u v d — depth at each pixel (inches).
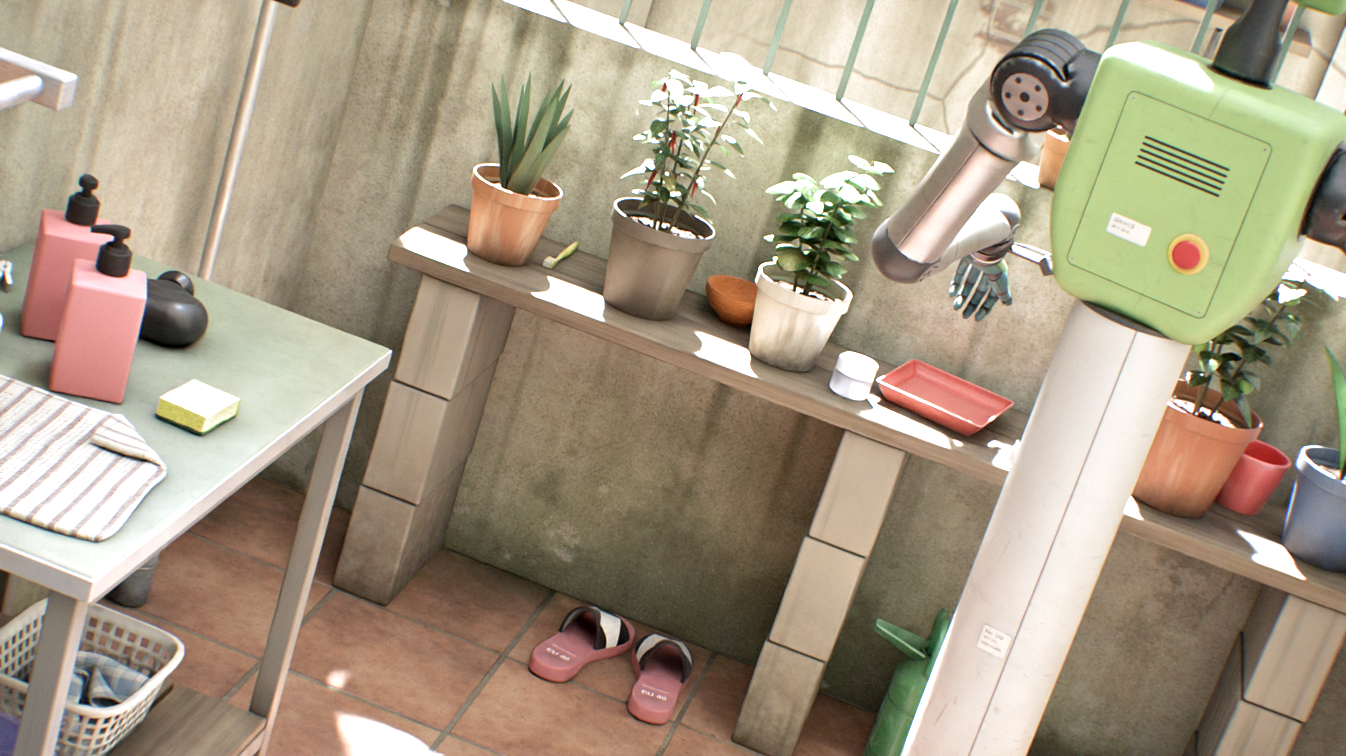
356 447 160.95
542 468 158.16
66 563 84.35
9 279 105.93
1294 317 134.86
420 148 153.55
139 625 115.58
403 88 152.62
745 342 145.12
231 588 147.01
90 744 108.75
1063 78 111.14
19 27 104.08
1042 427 112.41
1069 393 111.05
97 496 89.34
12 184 109.21
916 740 119.04
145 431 96.48
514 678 147.13
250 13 130.95
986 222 131.08
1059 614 114.42
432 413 145.94
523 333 155.64
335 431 113.24
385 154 154.24
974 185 117.17
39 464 90.46
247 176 140.23
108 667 114.56
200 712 117.29
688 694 152.14
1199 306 107.52
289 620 116.87
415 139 153.45
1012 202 134.38
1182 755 153.47
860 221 148.11
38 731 87.14
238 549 152.18
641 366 154.38
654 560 158.21
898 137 146.46
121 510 88.72
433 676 144.28
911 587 154.47
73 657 86.79
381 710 138.72
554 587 160.54
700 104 148.32
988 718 116.29
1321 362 143.94
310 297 158.48
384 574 150.00
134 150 121.91
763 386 139.86
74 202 100.68
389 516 148.71
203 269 133.94
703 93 138.48
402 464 147.44
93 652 116.09
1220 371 136.99
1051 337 147.41
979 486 151.36
